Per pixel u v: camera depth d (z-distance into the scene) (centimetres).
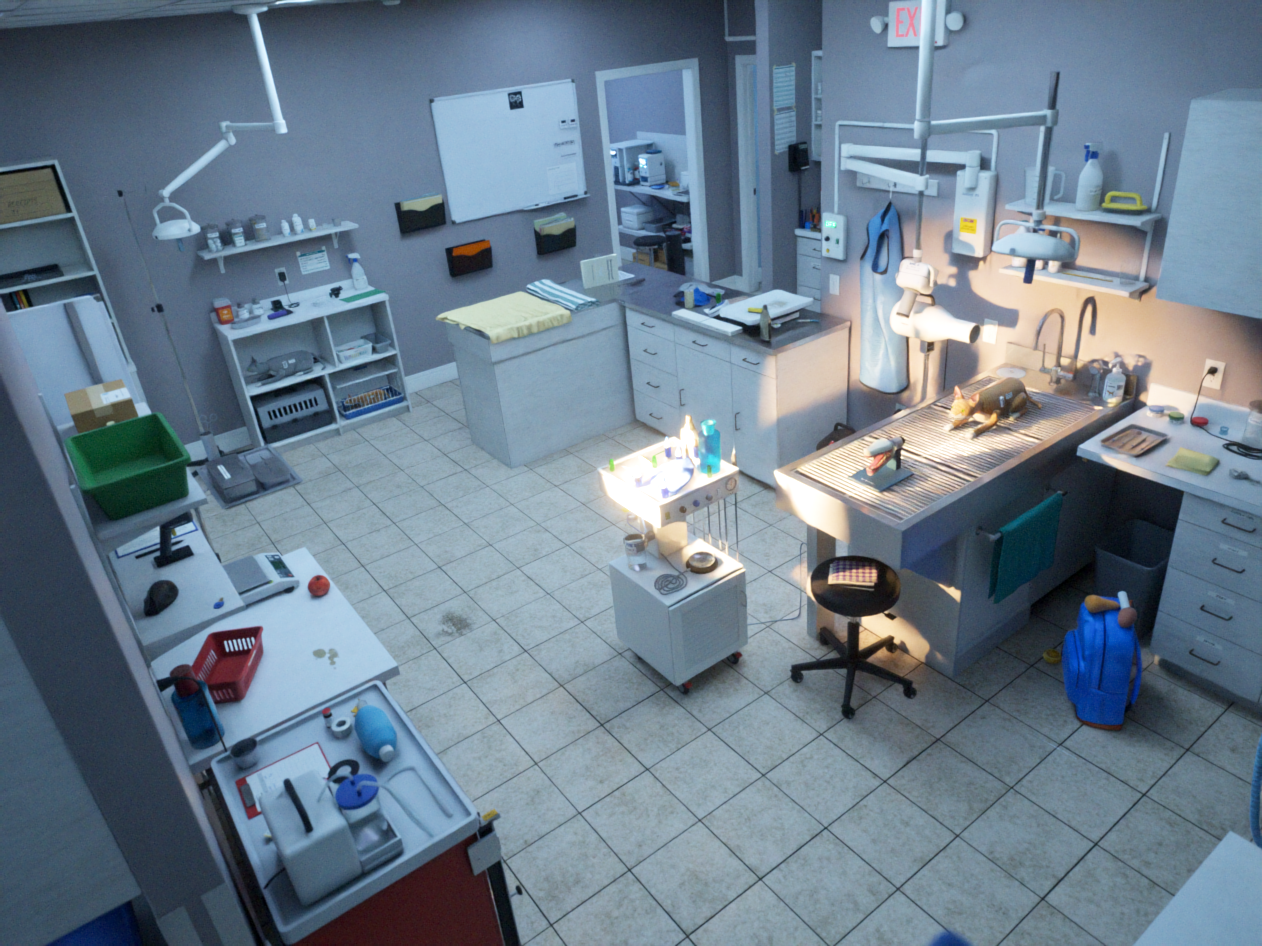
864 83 439.3
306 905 187.0
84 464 232.5
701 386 532.4
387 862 196.8
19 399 143.0
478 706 376.3
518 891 224.2
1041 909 274.4
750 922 278.6
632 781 333.0
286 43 572.2
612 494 352.1
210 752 241.8
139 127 539.1
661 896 289.2
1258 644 320.6
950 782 320.4
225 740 245.4
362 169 626.0
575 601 437.3
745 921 279.0
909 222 445.3
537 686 384.4
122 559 261.2
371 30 600.4
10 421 122.3
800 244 703.4
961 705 353.6
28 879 144.4
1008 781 318.7
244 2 441.3
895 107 429.6
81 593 134.9
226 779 223.0
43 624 133.0
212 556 258.5
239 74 561.9
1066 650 348.5
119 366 319.5
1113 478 400.0
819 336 485.0
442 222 667.6
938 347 456.6
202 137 560.8
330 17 582.8
